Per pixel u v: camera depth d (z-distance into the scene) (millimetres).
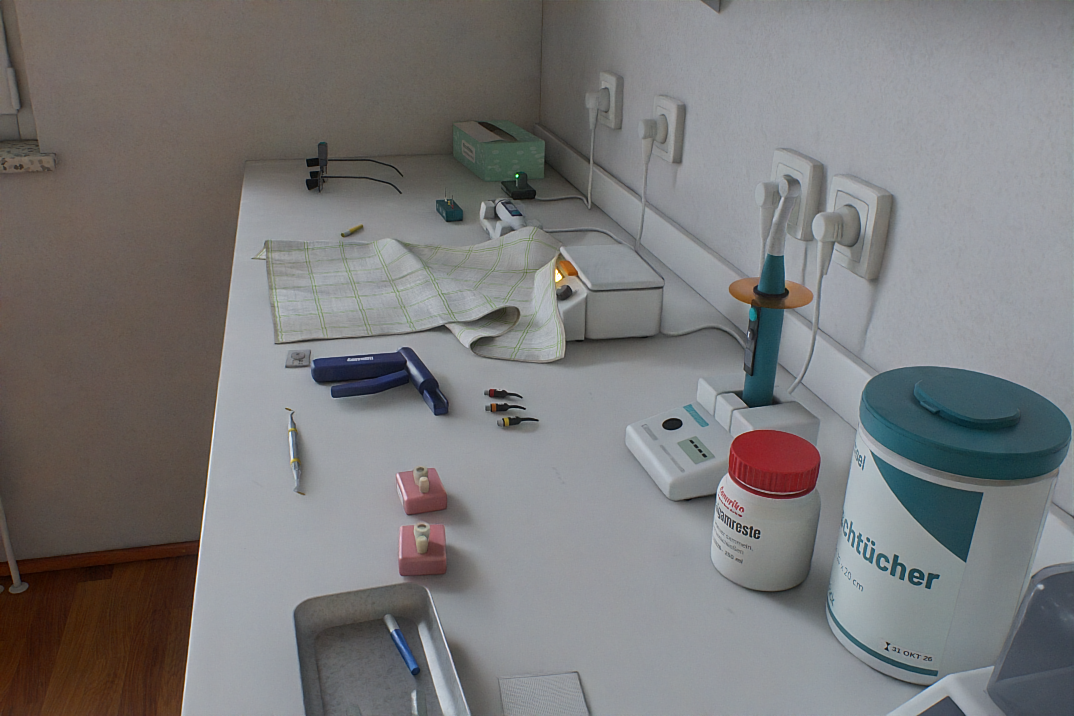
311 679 577
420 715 555
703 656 612
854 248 880
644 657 610
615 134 1546
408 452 843
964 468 525
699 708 570
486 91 1950
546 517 755
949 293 776
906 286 831
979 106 724
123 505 2114
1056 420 556
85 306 1923
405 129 1940
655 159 1384
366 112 1908
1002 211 709
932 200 787
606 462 836
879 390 588
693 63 1229
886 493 561
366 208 1576
